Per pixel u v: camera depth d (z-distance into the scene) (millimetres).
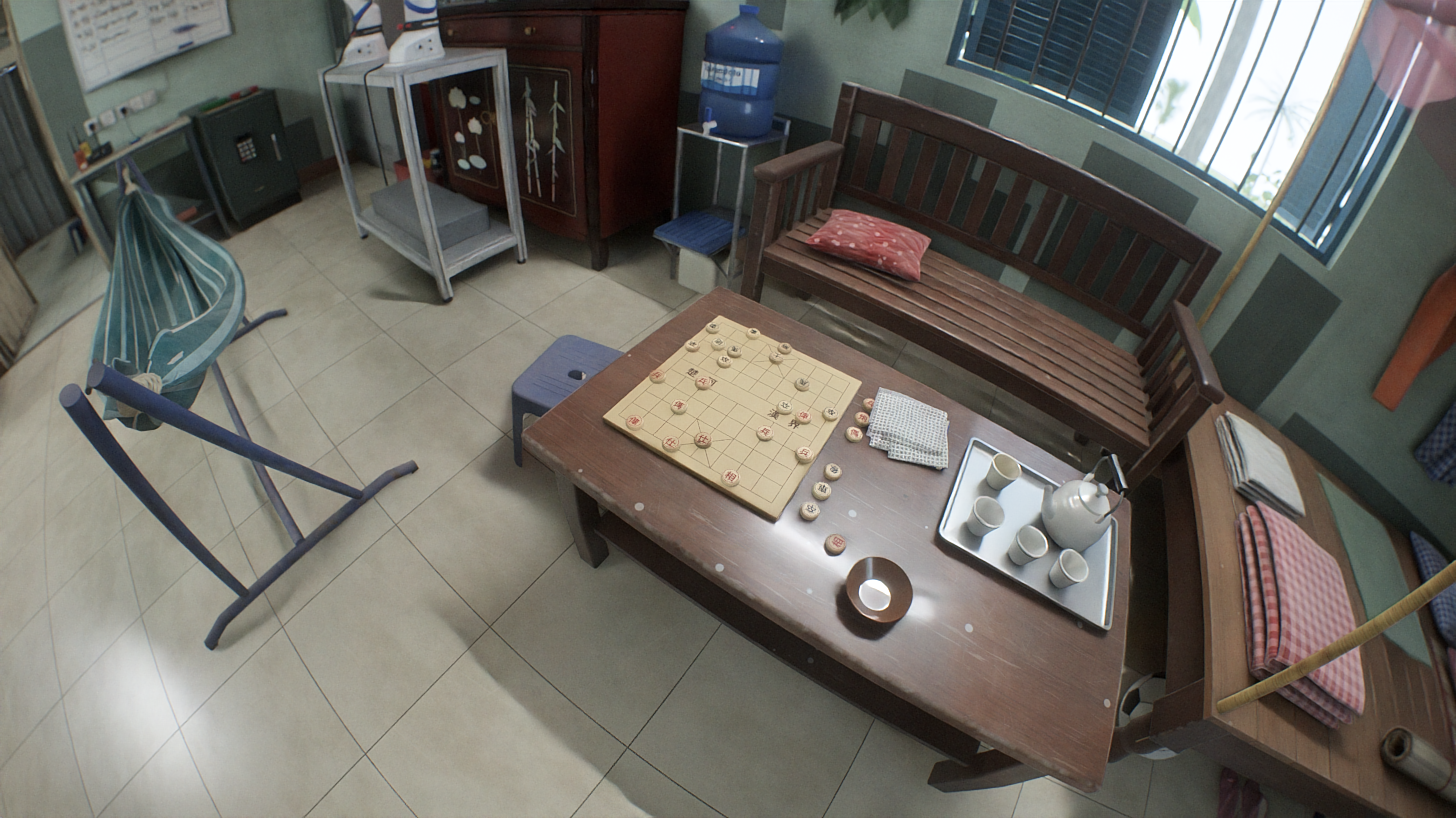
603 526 1014
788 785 814
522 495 1206
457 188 2219
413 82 1155
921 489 787
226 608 782
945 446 830
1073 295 1329
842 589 651
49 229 2342
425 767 733
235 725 658
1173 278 1148
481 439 1311
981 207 1364
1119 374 1186
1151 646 1034
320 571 960
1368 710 429
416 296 1749
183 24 1316
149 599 758
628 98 1576
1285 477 825
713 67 1332
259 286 1737
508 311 1725
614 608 1038
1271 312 970
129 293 820
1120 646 599
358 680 815
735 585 644
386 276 1836
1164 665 991
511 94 1635
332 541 1020
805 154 1331
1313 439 1011
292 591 906
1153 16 909
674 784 798
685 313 1048
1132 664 999
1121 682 965
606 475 741
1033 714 531
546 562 1091
